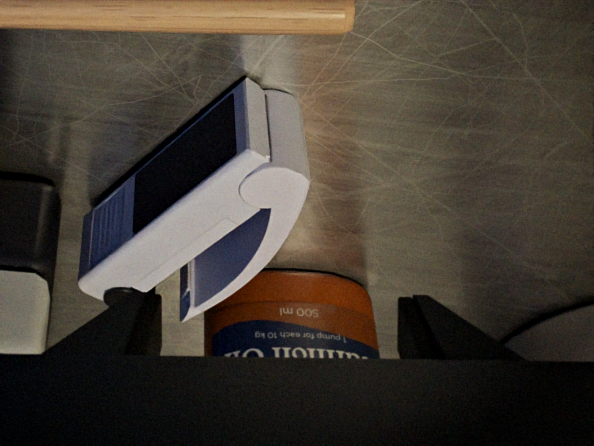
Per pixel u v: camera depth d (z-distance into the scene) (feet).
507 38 1.086
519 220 1.307
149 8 0.995
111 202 1.219
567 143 1.205
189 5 0.995
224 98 1.123
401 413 0.175
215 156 1.076
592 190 1.267
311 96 1.142
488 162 1.226
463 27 1.074
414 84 1.132
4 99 1.137
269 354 1.265
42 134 1.178
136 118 1.162
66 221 1.292
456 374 0.192
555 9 1.059
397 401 0.180
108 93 1.133
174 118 1.163
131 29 1.009
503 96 1.148
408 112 1.163
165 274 1.171
